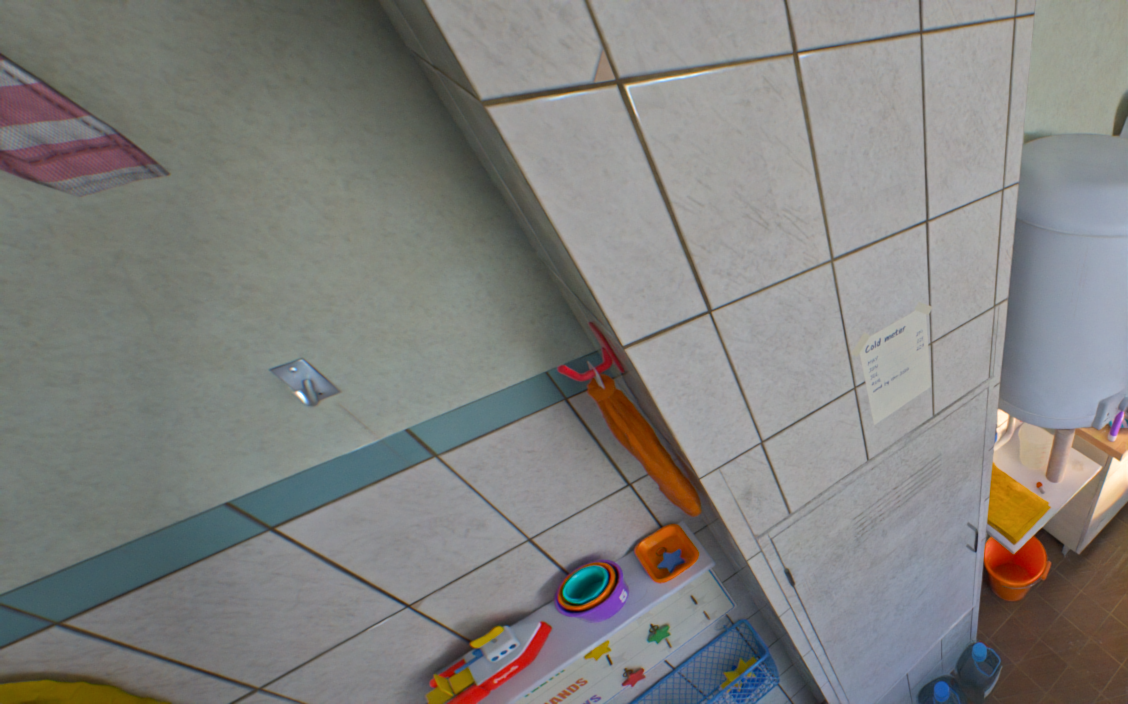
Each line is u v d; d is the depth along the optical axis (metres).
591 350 0.732
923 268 0.732
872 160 0.580
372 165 0.501
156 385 0.477
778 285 0.576
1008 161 0.743
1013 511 1.669
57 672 0.524
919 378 0.860
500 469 0.726
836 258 0.615
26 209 0.391
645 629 1.080
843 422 0.780
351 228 0.512
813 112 0.504
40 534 0.473
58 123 0.291
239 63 0.423
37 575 0.484
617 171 0.414
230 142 0.439
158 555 0.533
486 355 0.646
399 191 0.523
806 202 0.548
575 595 0.856
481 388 0.660
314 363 0.542
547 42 0.349
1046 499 1.731
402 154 0.512
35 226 0.397
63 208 0.401
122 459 0.484
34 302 0.413
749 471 0.692
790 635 0.996
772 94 0.469
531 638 0.808
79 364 0.442
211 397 0.504
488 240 0.591
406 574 0.710
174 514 0.526
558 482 0.796
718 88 0.435
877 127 0.563
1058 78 1.136
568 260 0.445
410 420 0.625
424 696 0.819
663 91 0.409
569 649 0.833
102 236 0.419
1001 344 1.002
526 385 0.695
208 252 0.460
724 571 1.183
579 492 0.829
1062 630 2.192
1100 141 1.044
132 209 0.423
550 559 0.855
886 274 0.686
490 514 0.748
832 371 0.706
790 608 0.946
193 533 0.542
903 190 0.633
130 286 0.440
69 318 0.427
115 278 0.433
